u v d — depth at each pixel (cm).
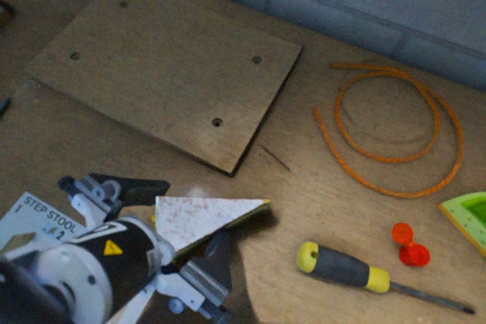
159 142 37.2
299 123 38.6
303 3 43.2
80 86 38.1
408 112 39.4
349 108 39.5
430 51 40.9
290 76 41.4
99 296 14.8
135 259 17.5
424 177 36.0
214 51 40.6
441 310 30.4
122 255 16.8
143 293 30.6
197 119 36.5
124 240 17.7
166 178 35.4
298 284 31.2
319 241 32.9
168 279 20.1
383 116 39.1
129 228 18.9
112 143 37.1
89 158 36.2
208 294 20.7
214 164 34.3
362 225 33.6
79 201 22.0
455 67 41.3
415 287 31.2
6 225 33.0
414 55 42.6
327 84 41.0
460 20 35.6
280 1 44.6
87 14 42.8
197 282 20.8
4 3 45.9
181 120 36.4
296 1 43.4
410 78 40.3
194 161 36.3
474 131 38.5
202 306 20.7
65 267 15.2
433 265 32.1
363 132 38.2
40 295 12.7
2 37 43.3
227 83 38.6
